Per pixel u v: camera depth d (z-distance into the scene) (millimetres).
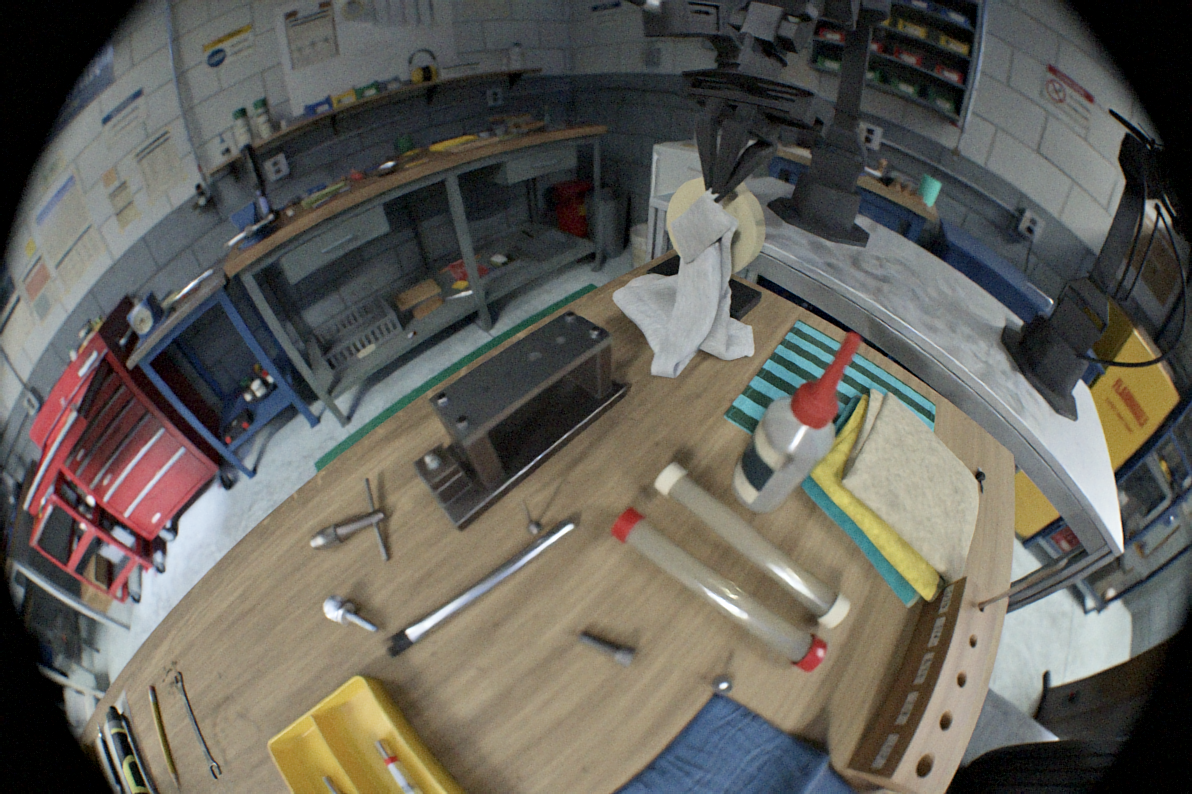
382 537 212
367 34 804
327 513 224
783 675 158
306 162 1048
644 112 1638
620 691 160
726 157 230
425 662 165
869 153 1015
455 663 167
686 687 160
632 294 363
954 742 74
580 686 162
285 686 134
